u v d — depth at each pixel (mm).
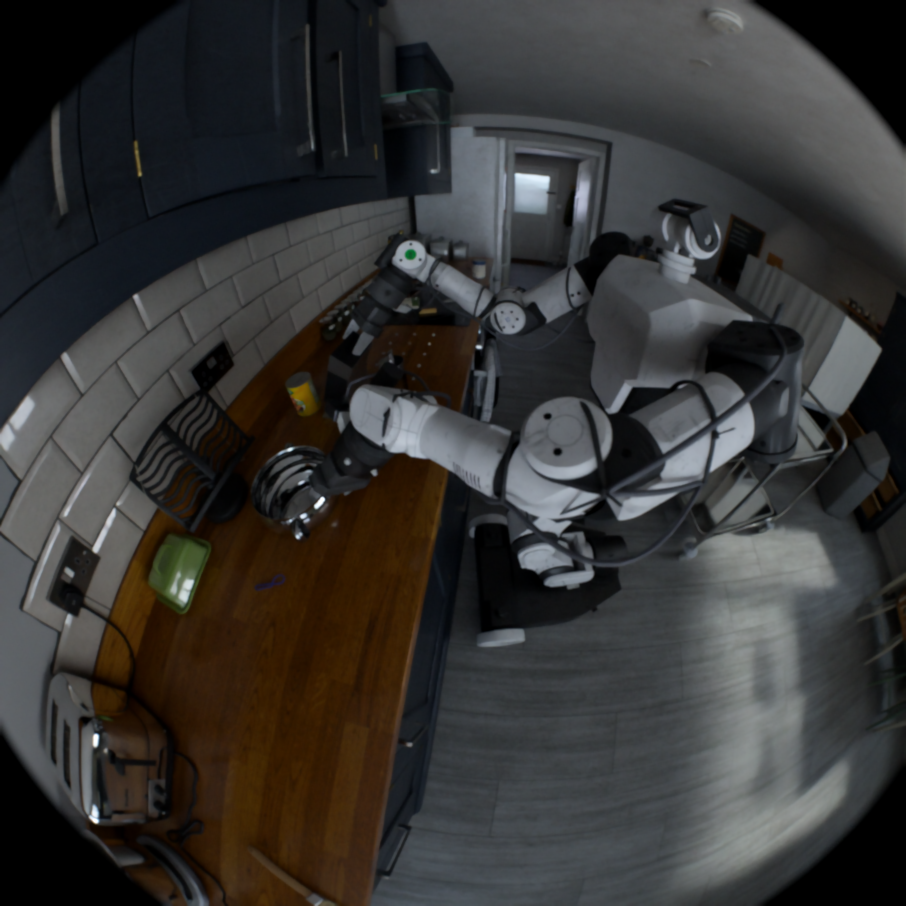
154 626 362
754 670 854
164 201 149
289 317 871
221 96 110
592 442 224
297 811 200
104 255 109
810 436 865
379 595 475
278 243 705
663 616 1176
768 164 707
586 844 468
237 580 469
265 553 514
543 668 1084
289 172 307
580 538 1146
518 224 4953
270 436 736
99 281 116
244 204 279
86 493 261
